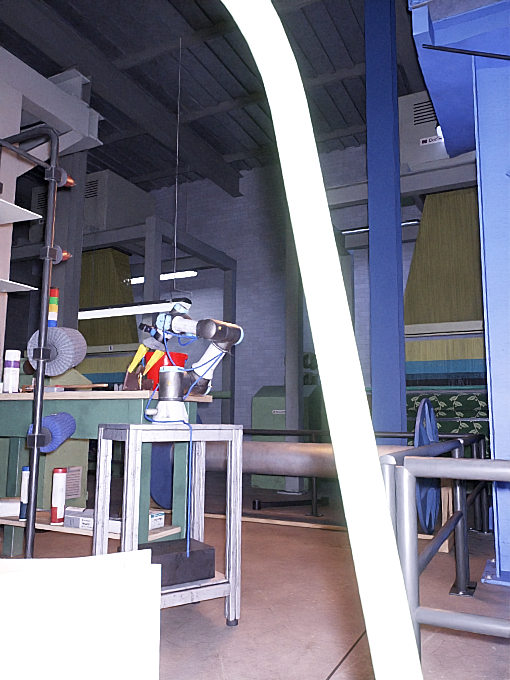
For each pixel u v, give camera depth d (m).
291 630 1.823
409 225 6.675
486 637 1.779
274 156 9.447
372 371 4.296
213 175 9.072
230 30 6.217
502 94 2.790
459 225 5.605
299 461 3.561
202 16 6.135
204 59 6.921
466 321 5.485
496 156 2.764
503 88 2.792
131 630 0.951
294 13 6.125
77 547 2.968
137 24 6.269
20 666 0.889
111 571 0.953
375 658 0.371
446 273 5.722
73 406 2.297
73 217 6.210
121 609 0.950
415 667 0.365
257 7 0.424
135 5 6.028
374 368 4.292
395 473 1.143
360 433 0.395
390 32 4.597
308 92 7.596
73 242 6.189
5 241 3.287
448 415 5.067
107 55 6.862
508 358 2.620
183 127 8.262
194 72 7.182
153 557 1.781
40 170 9.987
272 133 8.690
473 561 2.749
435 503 3.294
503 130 2.765
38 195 7.904
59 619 0.913
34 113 3.700
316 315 0.420
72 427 1.918
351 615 1.969
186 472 2.359
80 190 6.272
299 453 3.578
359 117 8.145
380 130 4.525
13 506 2.554
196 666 1.550
